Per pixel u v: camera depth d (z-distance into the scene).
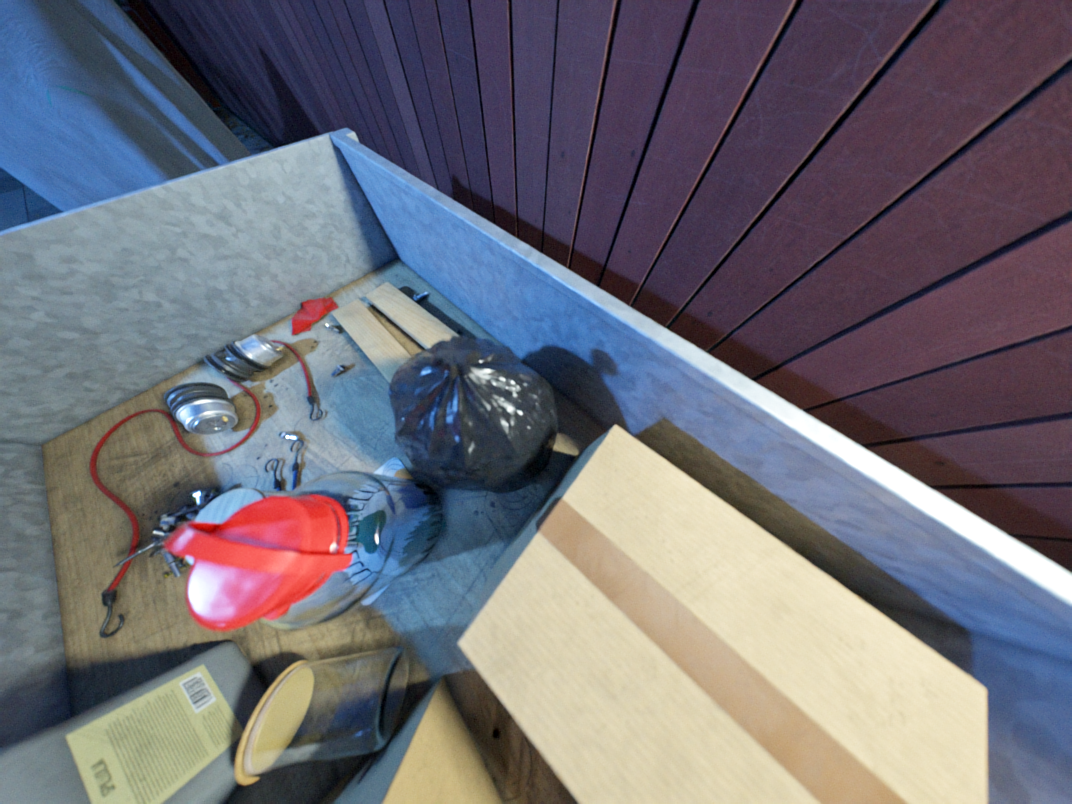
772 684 0.202
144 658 0.395
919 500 0.210
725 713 0.195
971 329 0.298
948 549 0.219
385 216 0.675
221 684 0.348
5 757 0.224
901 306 0.324
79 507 0.495
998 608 0.222
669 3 0.297
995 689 0.225
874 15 0.225
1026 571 0.187
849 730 0.191
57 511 0.492
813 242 0.342
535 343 0.536
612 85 0.381
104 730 0.264
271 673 0.387
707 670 0.206
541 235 0.691
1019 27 0.193
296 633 0.409
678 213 0.429
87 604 0.425
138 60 0.835
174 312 0.570
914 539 0.235
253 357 0.590
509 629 0.218
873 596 0.322
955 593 0.241
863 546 0.281
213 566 0.203
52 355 0.491
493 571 0.378
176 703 0.310
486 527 0.480
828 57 0.252
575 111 0.437
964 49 0.210
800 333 0.421
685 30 0.306
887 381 0.382
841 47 0.244
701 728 0.191
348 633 0.409
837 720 0.194
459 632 0.409
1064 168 0.212
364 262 0.791
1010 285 0.263
